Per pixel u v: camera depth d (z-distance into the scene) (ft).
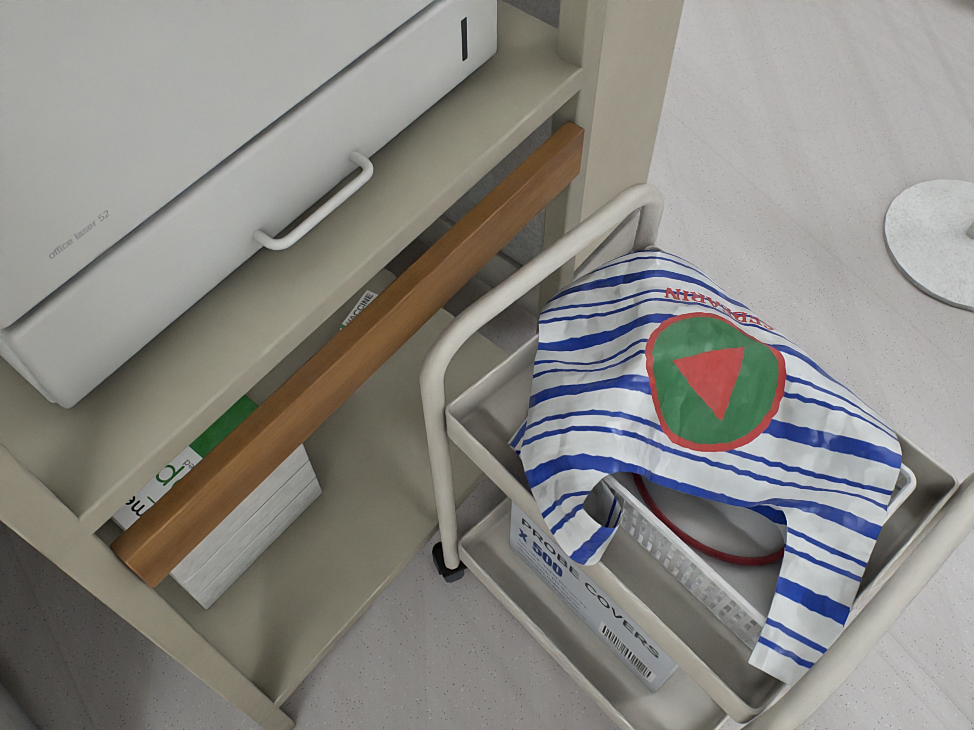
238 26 1.729
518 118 2.468
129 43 1.553
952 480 2.674
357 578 3.819
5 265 1.605
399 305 2.415
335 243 2.246
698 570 2.465
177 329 2.116
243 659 3.645
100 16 1.477
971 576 4.281
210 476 2.153
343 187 2.342
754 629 2.424
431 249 2.504
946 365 4.896
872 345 4.966
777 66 6.144
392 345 2.518
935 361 4.909
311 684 4.052
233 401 2.089
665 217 5.450
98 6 1.464
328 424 4.201
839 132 5.815
